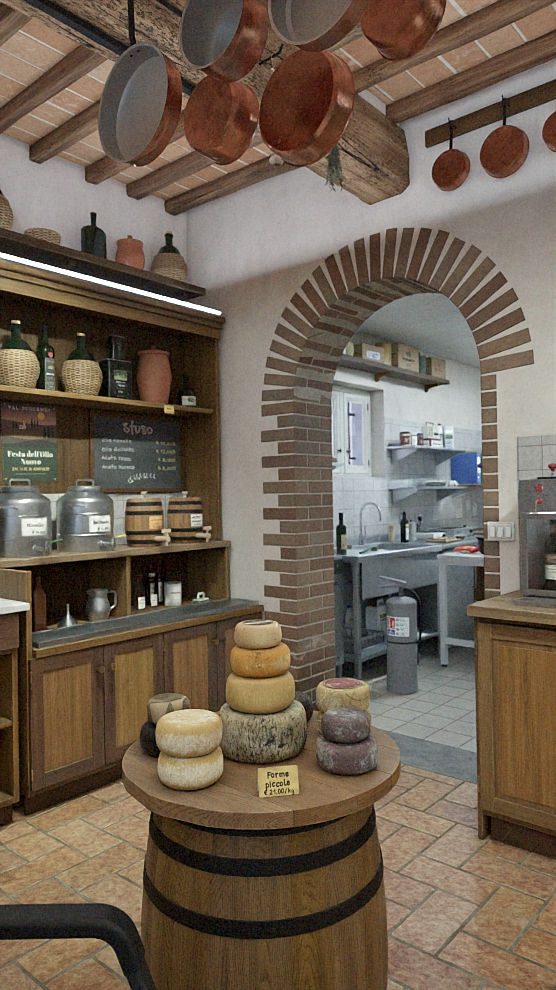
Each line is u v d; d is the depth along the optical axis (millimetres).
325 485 4012
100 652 3095
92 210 3828
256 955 1241
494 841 2605
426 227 3262
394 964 1936
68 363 3509
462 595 5867
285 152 1631
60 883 2375
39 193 3584
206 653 3597
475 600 6414
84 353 3540
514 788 2517
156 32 2186
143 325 4012
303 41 1283
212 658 3620
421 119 3275
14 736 2802
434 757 3438
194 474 4251
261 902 1250
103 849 2595
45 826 2785
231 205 4101
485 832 2633
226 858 1268
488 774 2577
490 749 2571
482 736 2592
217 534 4122
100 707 3091
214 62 1441
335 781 1327
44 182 3607
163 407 3845
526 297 2954
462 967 1920
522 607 2512
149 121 1659
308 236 3724
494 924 2107
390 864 2456
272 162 2477
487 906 2199
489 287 3058
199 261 4286
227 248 4125
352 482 5710
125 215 3999
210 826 1215
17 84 3021
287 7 1363
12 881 2390
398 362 5994
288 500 3825
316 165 3047
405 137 3328
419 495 6558
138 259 3804
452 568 5735
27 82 3007
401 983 1864
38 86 2978
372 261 3455
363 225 3493
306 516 3872
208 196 4013
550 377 2891
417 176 3291
